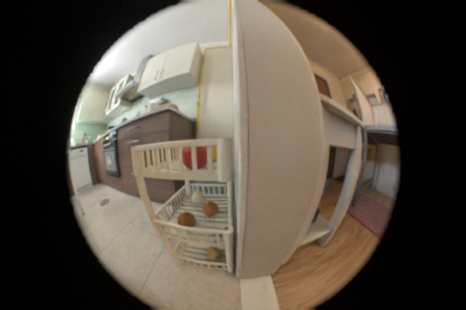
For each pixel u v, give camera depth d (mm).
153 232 443
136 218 503
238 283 216
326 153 191
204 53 912
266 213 166
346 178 262
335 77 929
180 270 244
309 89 126
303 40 478
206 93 1103
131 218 474
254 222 169
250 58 117
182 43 725
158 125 615
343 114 166
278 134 142
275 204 163
